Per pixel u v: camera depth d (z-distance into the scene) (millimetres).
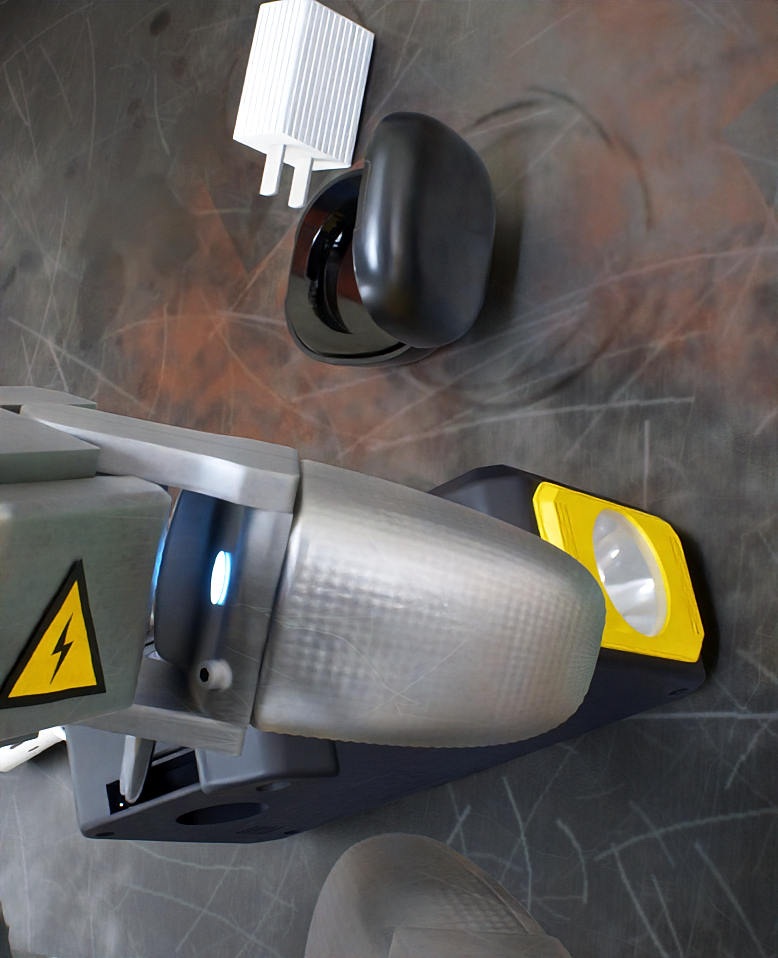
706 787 385
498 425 446
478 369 454
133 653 135
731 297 406
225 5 558
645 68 436
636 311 424
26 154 620
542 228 449
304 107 481
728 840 378
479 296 430
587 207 440
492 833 422
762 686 380
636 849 394
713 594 394
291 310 475
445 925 127
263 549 140
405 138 400
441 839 432
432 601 141
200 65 560
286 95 476
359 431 479
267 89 481
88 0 615
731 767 382
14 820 550
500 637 144
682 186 421
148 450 139
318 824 454
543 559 148
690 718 391
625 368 423
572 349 435
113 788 405
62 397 152
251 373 513
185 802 395
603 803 403
